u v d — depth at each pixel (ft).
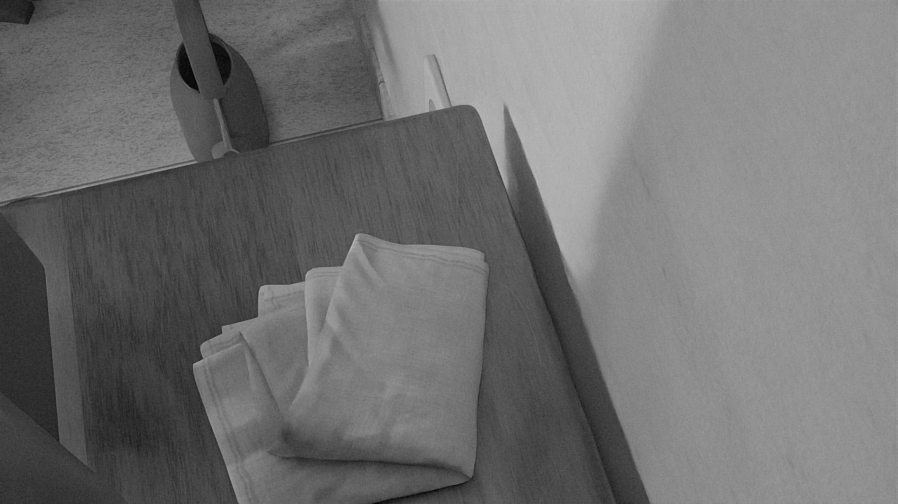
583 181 1.369
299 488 1.344
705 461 1.142
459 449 1.345
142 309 1.517
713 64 0.875
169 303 1.522
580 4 1.201
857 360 0.749
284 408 1.391
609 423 1.543
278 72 3.968
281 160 1.645
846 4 0.655
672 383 1.194
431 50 2.410
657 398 1.267
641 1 1.006
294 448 1.324
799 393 0.860
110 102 3.906
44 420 1.154
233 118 3.467
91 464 1.403
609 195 1.266
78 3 4.153
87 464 1.403
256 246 1.568
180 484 1.388
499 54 1.695
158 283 1.538
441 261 1.497
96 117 3.872
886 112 0.639
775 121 0.788
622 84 1.120
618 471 1.558
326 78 3.951
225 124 3.378
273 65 3.985
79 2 4.156
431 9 2.270
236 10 4.126
